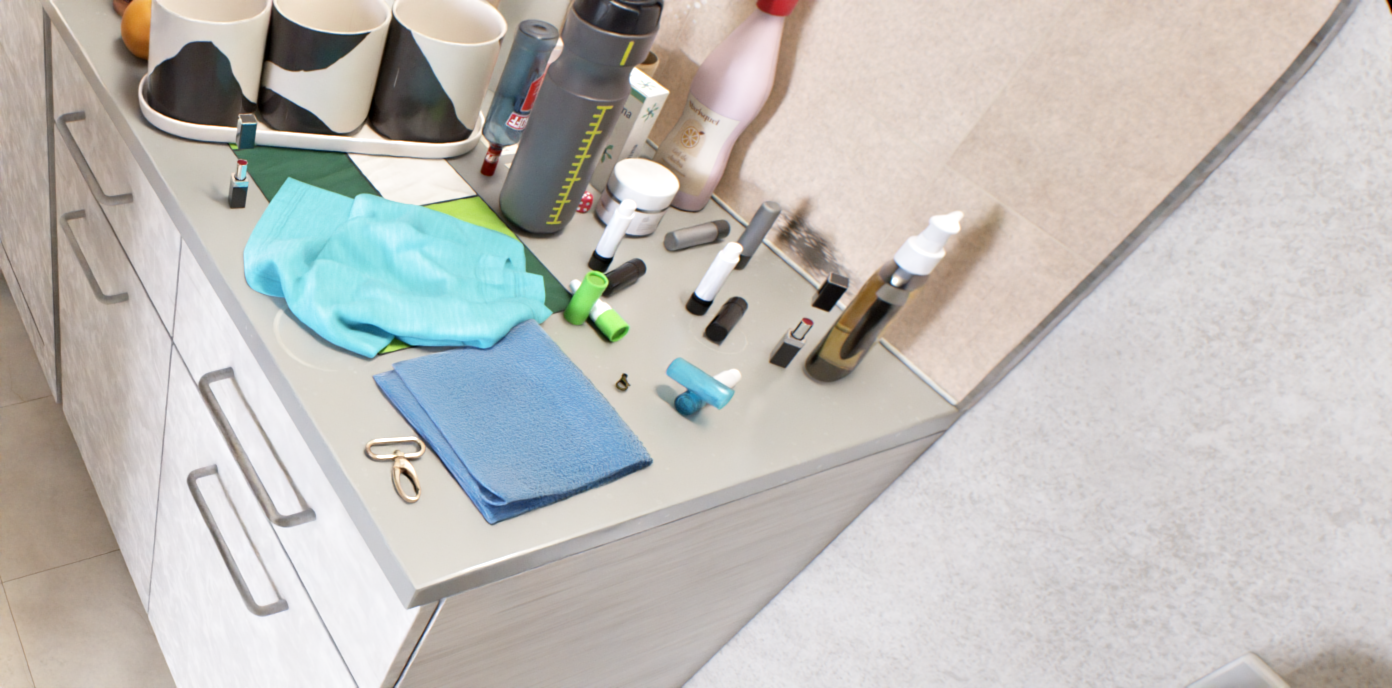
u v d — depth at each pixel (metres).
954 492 0.858
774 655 1.087
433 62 0.933
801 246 0.924
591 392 0.772
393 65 0.964
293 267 0.833
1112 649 0.770
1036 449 0.788
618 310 0.874
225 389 0.970
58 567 1.713
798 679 1.064
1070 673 0.804
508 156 1.025
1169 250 0.677
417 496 0.711
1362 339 0.592
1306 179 0.600
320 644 0.893
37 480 1.833
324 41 0.915
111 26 1.144
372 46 0.932
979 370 0.802
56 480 1.837
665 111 1.034
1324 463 0.624
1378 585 0.609
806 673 1.052
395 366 0.789
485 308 0.820
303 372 0.793
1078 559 0.778
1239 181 0.633
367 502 0.711
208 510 1.014
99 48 1.109
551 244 0.930
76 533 1.762
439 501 0.717
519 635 0.825
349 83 0.951
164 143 0.993
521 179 0.902
